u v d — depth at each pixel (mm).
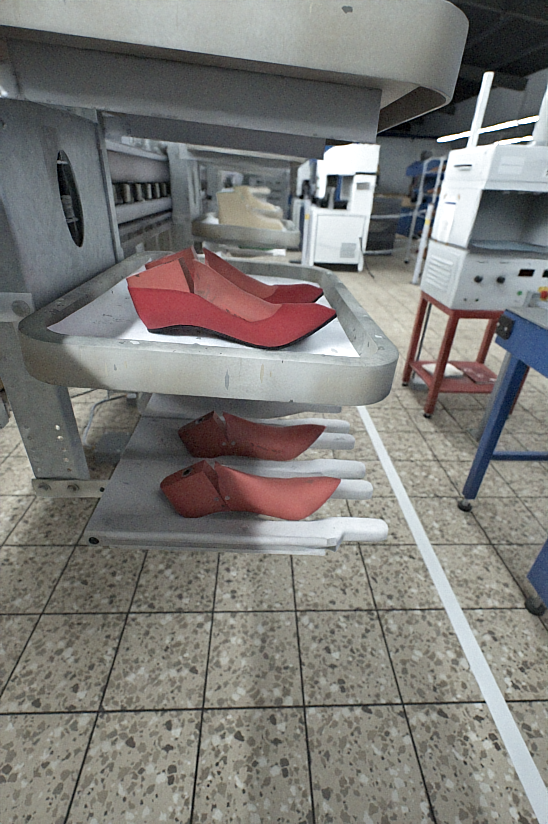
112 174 978
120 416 2107
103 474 1694
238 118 396
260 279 885
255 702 976
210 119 396
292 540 545
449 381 2253
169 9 276
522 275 1859
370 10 281
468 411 2314
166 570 1294
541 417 2288
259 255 2839
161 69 375
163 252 885
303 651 1088
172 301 497
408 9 282
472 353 3147
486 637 1143
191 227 1571
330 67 296
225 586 1252
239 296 507
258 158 1512
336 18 282
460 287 1879
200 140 710
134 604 1186
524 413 2321
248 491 586
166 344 416
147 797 819
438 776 868
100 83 378
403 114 462
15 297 475
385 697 998
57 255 551
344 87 387
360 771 870
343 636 1128
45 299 512
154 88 382
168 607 1183
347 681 1026
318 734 925
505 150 1597
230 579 1274
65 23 278
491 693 1015
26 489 1595
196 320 505
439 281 2041
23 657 1044
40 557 1317
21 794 815
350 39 288
